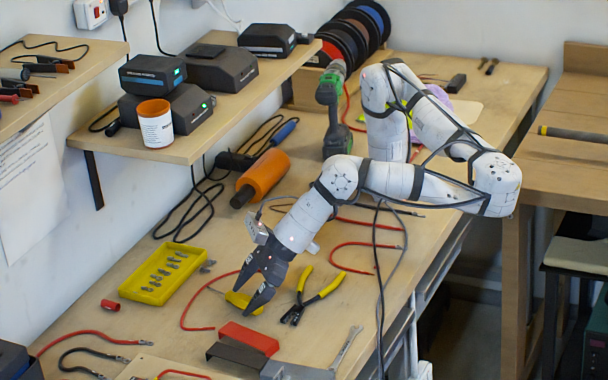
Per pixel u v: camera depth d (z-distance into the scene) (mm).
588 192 2469
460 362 3369
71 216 2225
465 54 3205
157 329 2162
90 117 2237
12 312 2088
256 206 2555
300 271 2300
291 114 2972
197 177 2670
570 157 2621
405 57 3246
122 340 2125
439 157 2682
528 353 3032
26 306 2126
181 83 2199
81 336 2161
